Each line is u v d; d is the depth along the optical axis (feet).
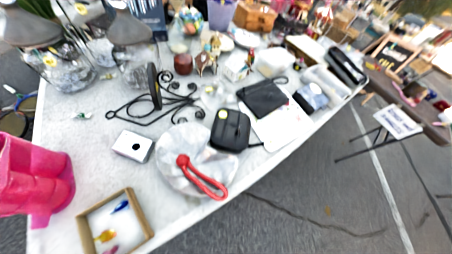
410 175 4.331
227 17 1.811
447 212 3.719
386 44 4.206
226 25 1.939
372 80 2.433
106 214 0.638
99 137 0.875
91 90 1.065
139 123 0.978
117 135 0.911
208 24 2.141
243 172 0.946
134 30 0.799
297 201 3.173
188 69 1.283
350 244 2.776
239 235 2.603
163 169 0.788
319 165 3.845
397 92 2.383
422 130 2.033
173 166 0.857
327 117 1.436
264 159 1.026
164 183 0.815
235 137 0.947
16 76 3.529
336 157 4.122
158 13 1.346
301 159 3.848
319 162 3.902
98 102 1.017
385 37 4.150
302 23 2.288
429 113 2.227
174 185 0.748
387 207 3.454
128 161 0.837
